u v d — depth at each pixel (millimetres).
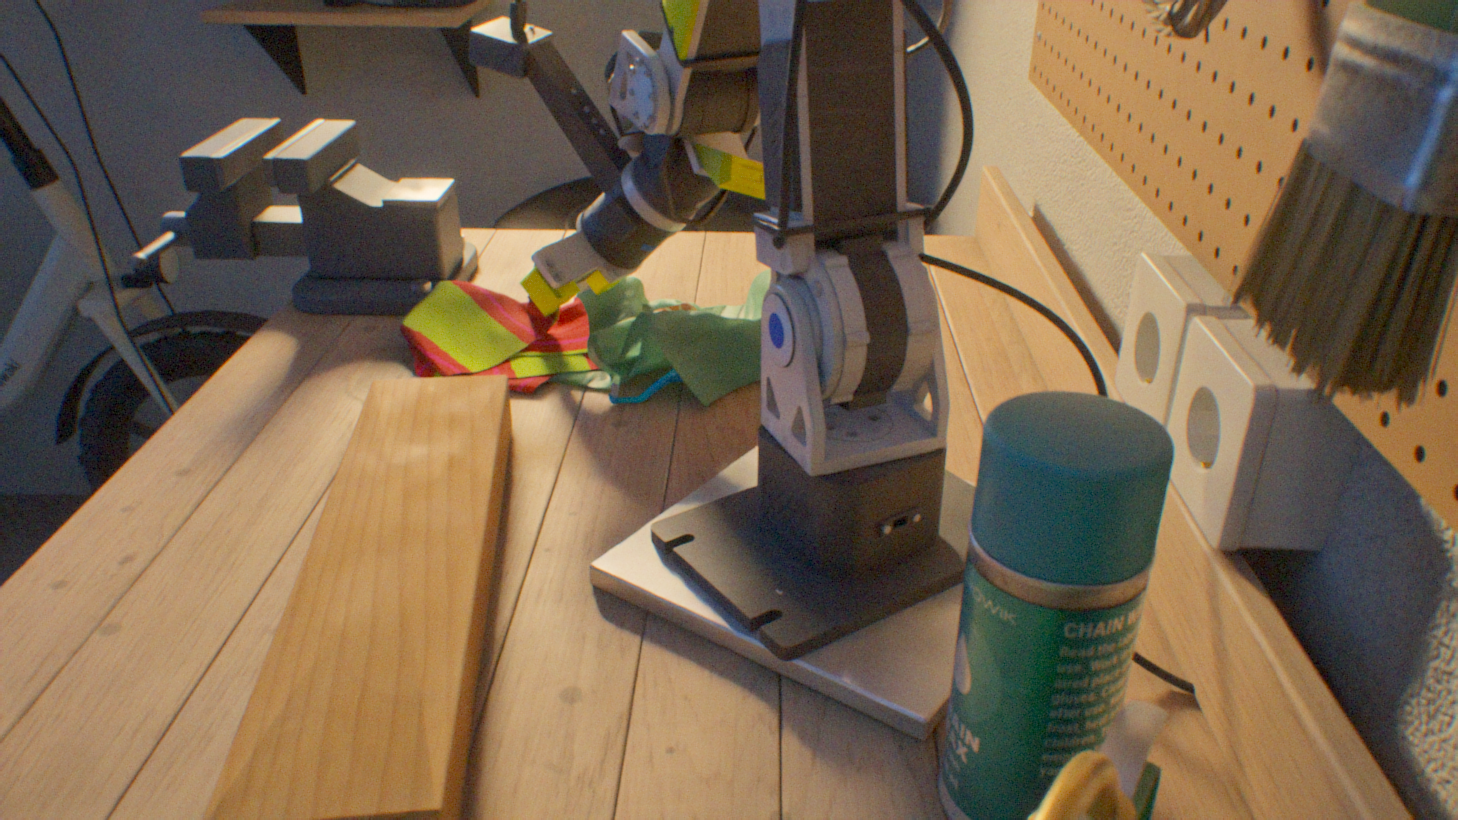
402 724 476
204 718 534
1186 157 627
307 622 535
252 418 794
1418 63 298
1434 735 434
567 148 2021
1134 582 403
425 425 705
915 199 1930
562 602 610
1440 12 294
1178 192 638
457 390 747
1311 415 487
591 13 1913
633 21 1916
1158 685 553
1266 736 468
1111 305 834
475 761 509
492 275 1036
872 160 552
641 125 699
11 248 2157
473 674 536
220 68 1984
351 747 465
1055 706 423
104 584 626
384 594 554
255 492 709
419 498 631
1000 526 405
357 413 800
